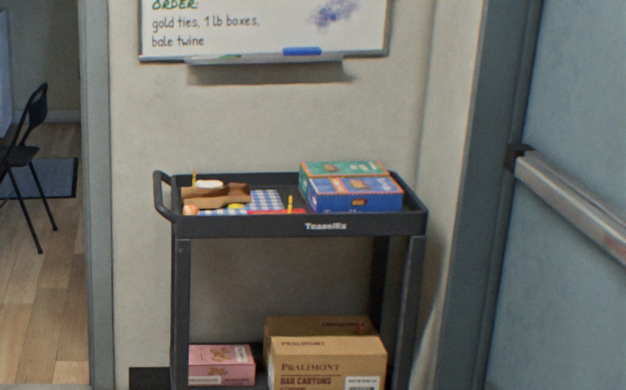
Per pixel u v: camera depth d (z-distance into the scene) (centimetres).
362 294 344.5
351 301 345.9
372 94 316.5
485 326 293.5
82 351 398.4
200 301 349.9
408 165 325.0
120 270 347.3
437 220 303.0
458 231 283.6
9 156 499.2
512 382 278.6
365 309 346.7
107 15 311.2
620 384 215.9
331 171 306.8
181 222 288.7
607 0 220.9
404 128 320.2
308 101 318.8
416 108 317.3
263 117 322.0
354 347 313.7
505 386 284.0
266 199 313.3
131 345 358.9
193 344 351.0
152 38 312.9
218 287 347.3
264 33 309.8
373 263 331.9
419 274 289.8
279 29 309.0
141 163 331.1
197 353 336.0
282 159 327.2
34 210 566.2
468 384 303.1
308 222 285.7
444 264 296.2
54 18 727.9
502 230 281.3
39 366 387.8
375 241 328.9
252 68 315.9
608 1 220.4
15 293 455.9
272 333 324.9
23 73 745.9
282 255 340.8
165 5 308.5
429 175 311.1
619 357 216.3
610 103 219.8
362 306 346.3
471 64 271.2
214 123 323.9
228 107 321.4
